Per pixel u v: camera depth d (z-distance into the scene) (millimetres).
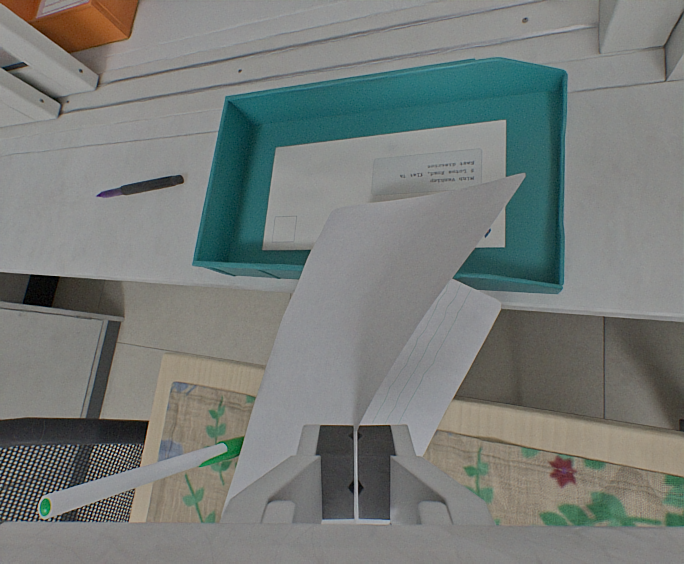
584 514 205
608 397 818
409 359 260
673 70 278
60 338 1160
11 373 1045
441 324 260
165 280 421
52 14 509
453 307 260
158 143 471
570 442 215
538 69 289
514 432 225
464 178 318
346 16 409
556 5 330
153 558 55
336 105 363
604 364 833
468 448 231
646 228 271
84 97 547
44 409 1127
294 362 209
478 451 228
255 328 1162
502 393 891
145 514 302
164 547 57
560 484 211
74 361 1202
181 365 320
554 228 287
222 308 1220
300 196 371
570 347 863
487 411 233
